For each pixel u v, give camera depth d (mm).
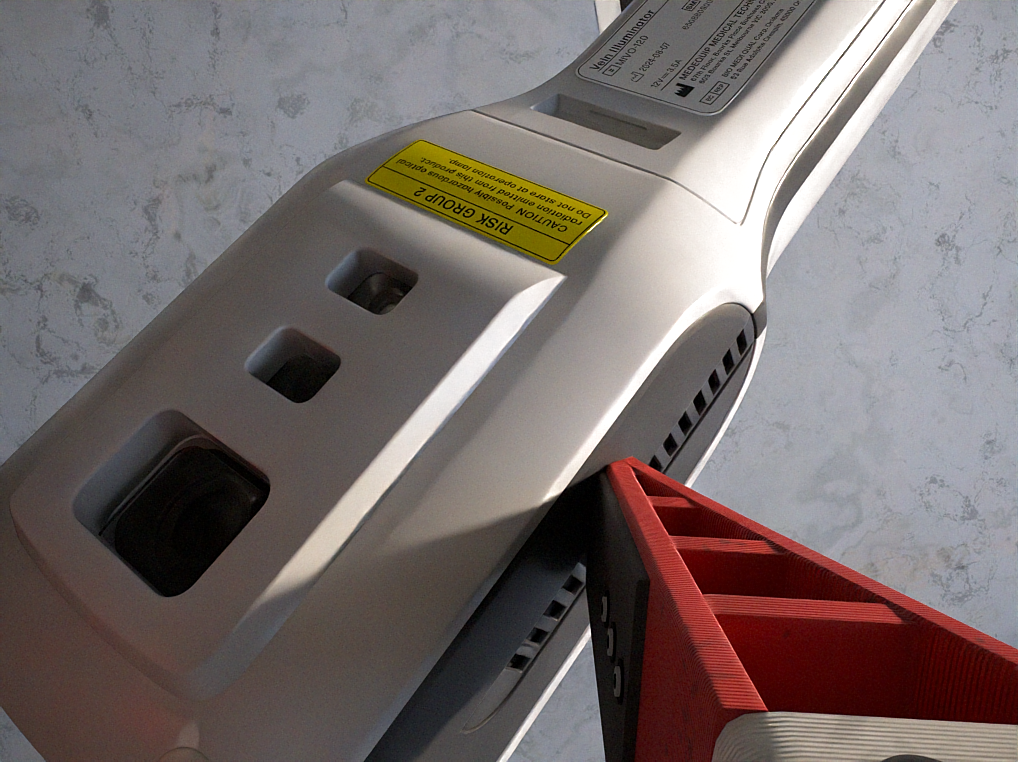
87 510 96
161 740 81
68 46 358
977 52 375
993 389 393
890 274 385
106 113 362
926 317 388
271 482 90
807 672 57
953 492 398
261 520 87
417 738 90
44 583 93
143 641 82
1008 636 408
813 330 386
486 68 367
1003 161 381
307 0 360
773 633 56
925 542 400
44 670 88
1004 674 50
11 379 373
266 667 82
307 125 366
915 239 383
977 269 386
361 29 362
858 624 56
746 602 58
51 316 371
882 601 60
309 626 84
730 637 57
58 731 86
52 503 94
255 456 92
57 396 375
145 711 82
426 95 367
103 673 85
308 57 363
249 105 364
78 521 92
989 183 382
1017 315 390
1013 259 386
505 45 366
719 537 80
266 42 361
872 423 392
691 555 70
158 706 82
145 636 83
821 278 384
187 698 82
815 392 390
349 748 80
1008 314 389
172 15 359
